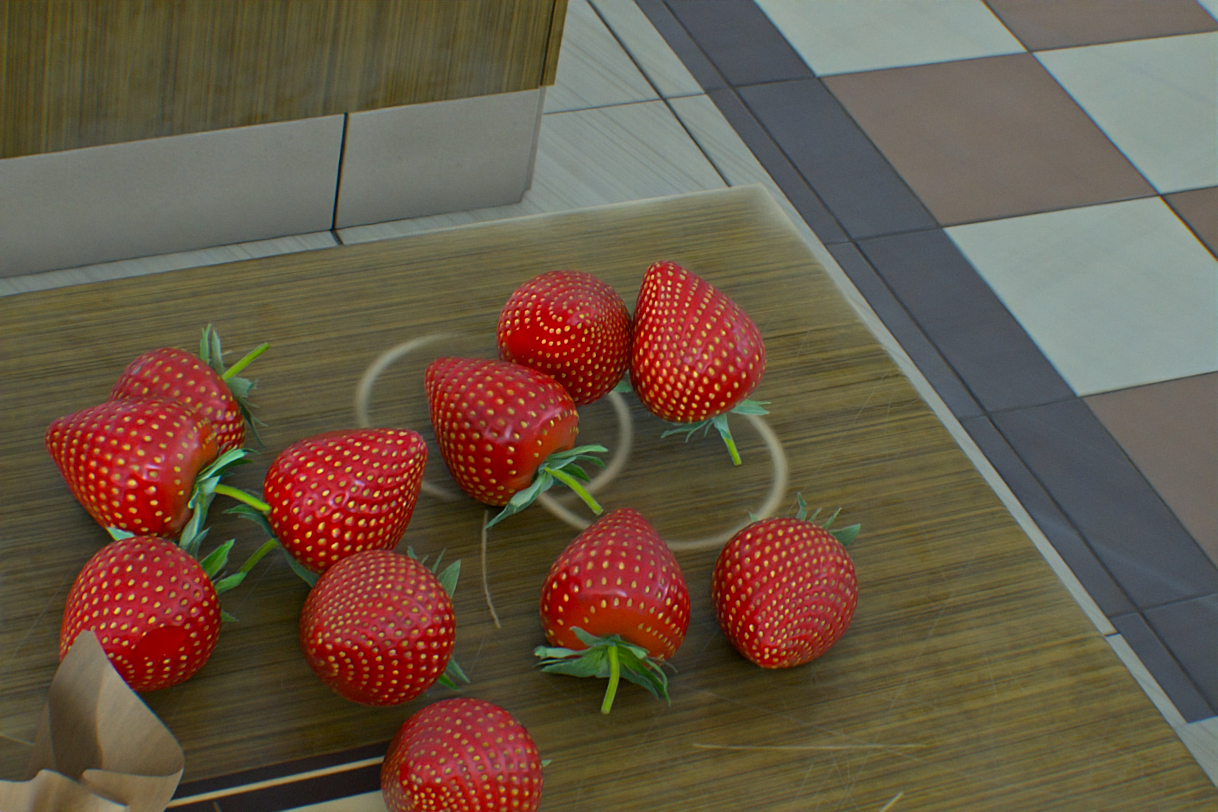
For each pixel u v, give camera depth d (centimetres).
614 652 71.9
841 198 223.7
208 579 70.0
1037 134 234.9
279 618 73.6
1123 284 220.8
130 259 204.9
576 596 71.4
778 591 72.3
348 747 70.6
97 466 71.4
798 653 72.4
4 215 197.6
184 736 70.0
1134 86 243.0
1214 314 219.7
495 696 72.7
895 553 79.0
